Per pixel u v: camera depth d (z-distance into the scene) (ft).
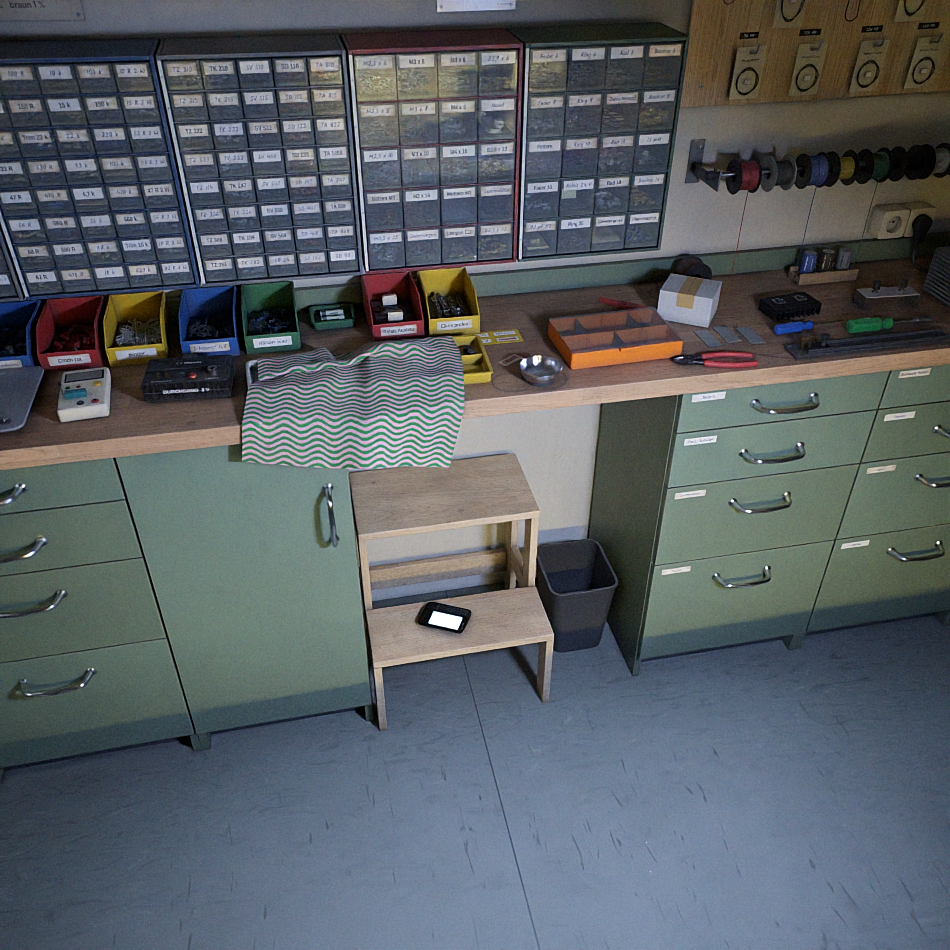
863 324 5.855
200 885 5.860
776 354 5.682
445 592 8.104
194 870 5.943
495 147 5.347
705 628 7.039
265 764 6.608
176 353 5.661
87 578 5.469
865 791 6.454
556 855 6.031
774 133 6.195
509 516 6.534
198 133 4.955
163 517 5.324
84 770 6.571
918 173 6.120
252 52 4.781
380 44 4.989
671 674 7.327
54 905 5.760
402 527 6.403
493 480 6.875
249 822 6.225
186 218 5.209
